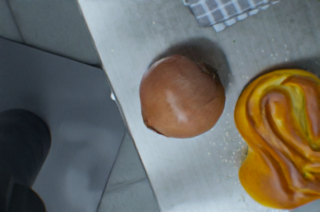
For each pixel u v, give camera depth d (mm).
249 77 610
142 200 1566
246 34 601
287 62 607
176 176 633
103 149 1521
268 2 548
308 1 594
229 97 615
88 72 1477
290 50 605
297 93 582
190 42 602
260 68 608
